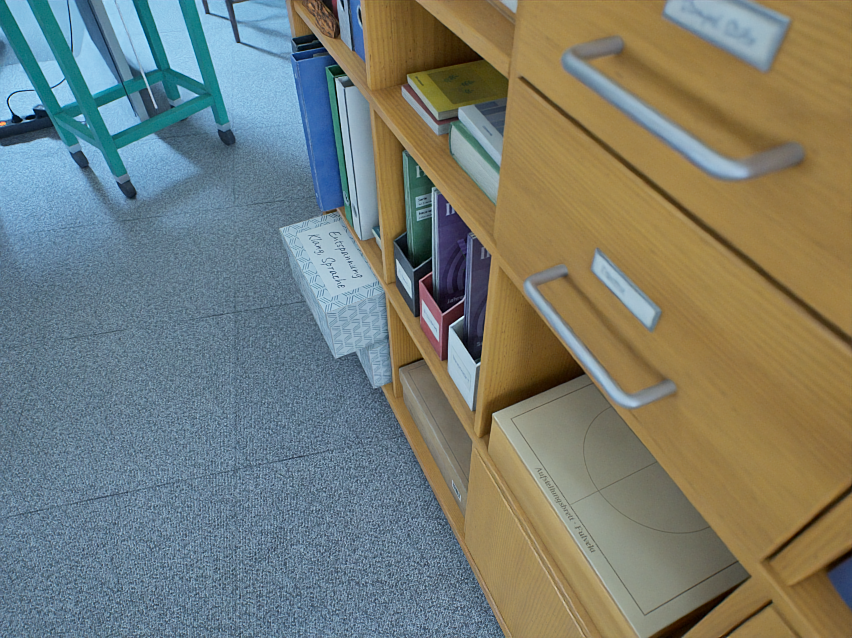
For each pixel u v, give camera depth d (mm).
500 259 589
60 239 1878
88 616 1136
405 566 1191
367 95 816
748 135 286
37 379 1510
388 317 1167
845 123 244
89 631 1119
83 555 1213
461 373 887
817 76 248
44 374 1521
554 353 792
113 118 2377
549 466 728
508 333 710
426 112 745
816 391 297
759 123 278
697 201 327
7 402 1464
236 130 2319
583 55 335
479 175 657
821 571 380
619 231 398
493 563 992
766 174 283
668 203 350
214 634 1112
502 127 641
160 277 1760
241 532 1240
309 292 1231
